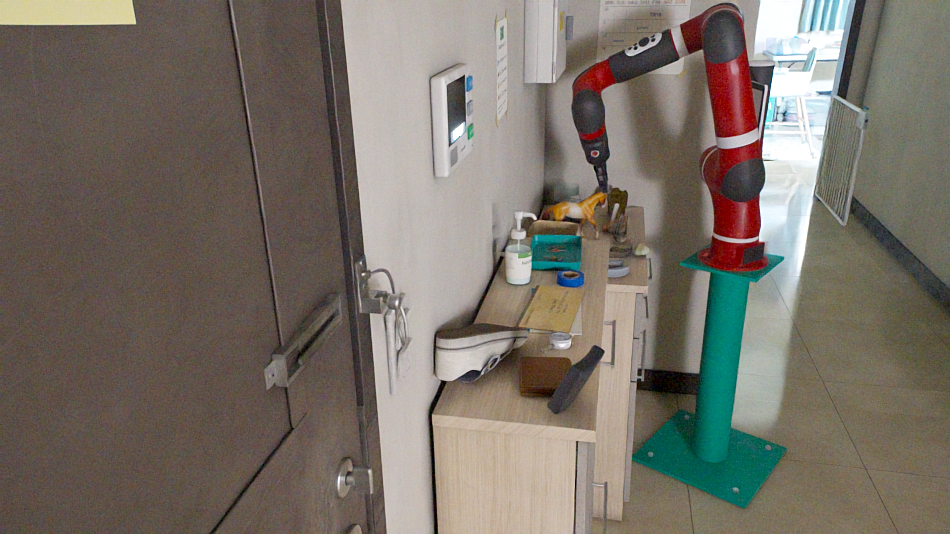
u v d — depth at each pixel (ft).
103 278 1.351
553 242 6.151
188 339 1.624
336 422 2.530
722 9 6.194
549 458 3.725
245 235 1.840
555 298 5.059
